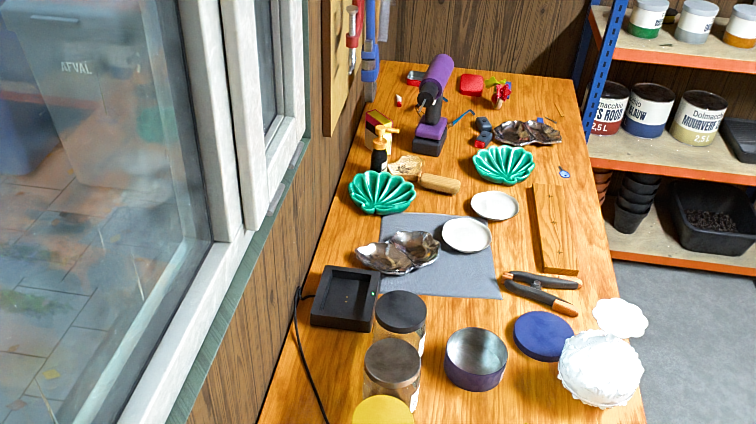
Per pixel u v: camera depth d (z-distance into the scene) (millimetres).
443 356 1116
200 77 688
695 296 2528
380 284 1250
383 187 1481
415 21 2530
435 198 1483
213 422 784
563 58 2535
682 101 2396
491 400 1048
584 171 1602
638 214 2564
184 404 704
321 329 1153
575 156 1656
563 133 1747
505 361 1078
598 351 979
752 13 2046
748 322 2428
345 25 1260
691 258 2556
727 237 2493
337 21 1171
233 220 828
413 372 942
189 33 658
